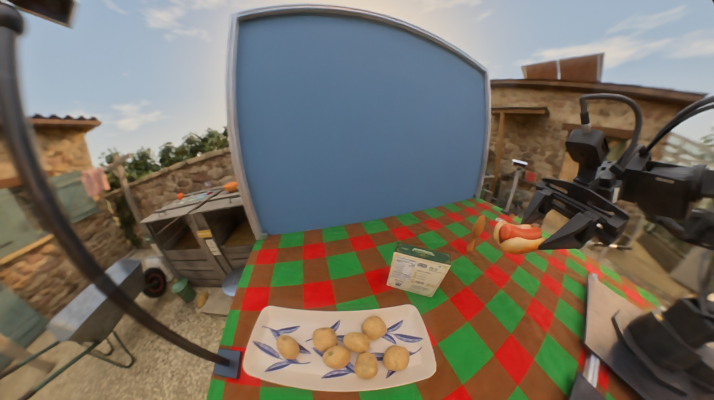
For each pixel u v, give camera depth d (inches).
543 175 48.33
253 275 14.43
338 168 21.04
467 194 30.85
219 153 50.56
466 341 5.77
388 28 12.74
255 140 16.72
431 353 5.51
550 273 6.17
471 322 7.05
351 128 19.13
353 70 15.58
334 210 23.55
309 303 11.68
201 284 38.01
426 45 14.59
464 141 24.24
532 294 5.87
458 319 7.82
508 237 3.77
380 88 17.38
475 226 13.80
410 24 11.77
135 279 14.83
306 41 12.31
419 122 20.69
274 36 10.83
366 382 4.71
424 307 10.02
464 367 4.04
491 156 96.41
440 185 26.96
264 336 7.73
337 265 16.50
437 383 3.78
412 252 10.86
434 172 25.29
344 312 9.86
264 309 9.63
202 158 48.11
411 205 26.94
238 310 9.75
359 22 11.85
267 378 4.34
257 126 16.05
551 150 37.82
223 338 6.65
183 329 19.53
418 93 18.55
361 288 13.22
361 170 21.93
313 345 7.64
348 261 17.04
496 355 3.57
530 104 42.76
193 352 2.94
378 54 14.88
